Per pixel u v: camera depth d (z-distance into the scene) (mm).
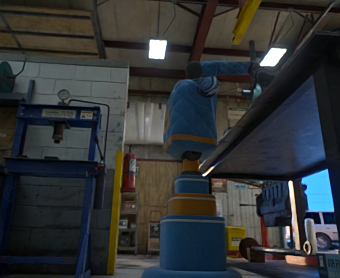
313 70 886
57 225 2824
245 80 8142
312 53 853
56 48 6899
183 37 6857
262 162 2036
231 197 7028
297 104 1169
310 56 866
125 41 7136
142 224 6673
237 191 7086
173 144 1761
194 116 1719
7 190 2473
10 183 2493
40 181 2943
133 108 7359
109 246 2796
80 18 5872
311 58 876
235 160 2004
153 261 4572
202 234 1546
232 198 7022
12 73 3171
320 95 836
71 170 2557
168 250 1536
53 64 3375
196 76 1420
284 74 963
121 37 6947
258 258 1884
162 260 1606
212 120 1730
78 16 5878
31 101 3210
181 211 1612
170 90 7990
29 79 3292
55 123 2712
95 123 2724
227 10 5831
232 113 7714
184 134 1694
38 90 3257
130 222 6667
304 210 3462
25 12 5812
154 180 7017
